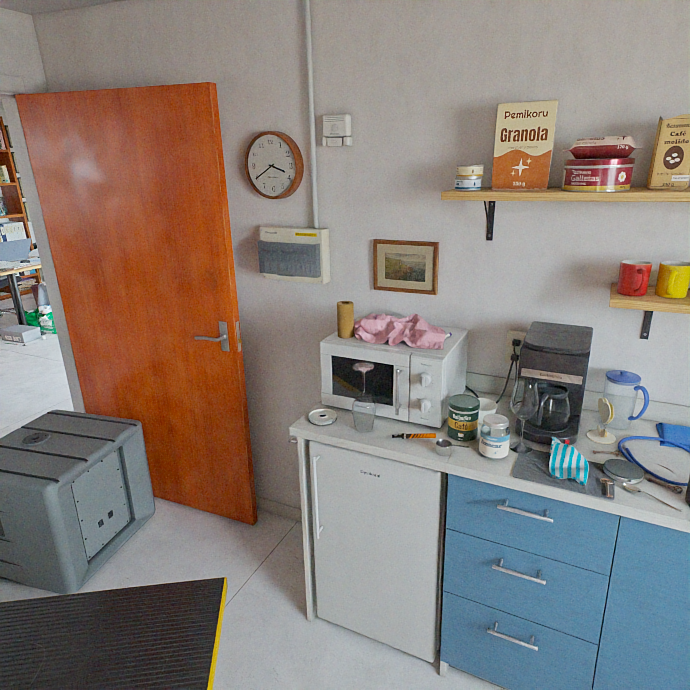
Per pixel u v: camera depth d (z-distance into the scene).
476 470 1.550
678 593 1.427
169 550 2.555
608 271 1.741
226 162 2.248
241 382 2.430
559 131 1.677
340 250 2.143
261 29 1.998
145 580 2.382
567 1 1.569
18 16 2.404
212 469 2.683
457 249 1.933
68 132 2.354
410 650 1.950
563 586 1.570
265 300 2.389
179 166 2.177
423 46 1.772
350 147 1.989
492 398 1.995
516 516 1.564
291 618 2.169
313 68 1.957
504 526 1.593
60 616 1.428
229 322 2.334
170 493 2.877
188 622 1.394
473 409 1.659
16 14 2.396
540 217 1.778
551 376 1.594
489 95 1.731
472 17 1.685
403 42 1.795
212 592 1.485
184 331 2.459
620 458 1.600
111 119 2.238
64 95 2.297
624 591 1.491
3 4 2.289
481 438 1.603
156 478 2.884
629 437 1.696
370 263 2.103
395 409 1.761
